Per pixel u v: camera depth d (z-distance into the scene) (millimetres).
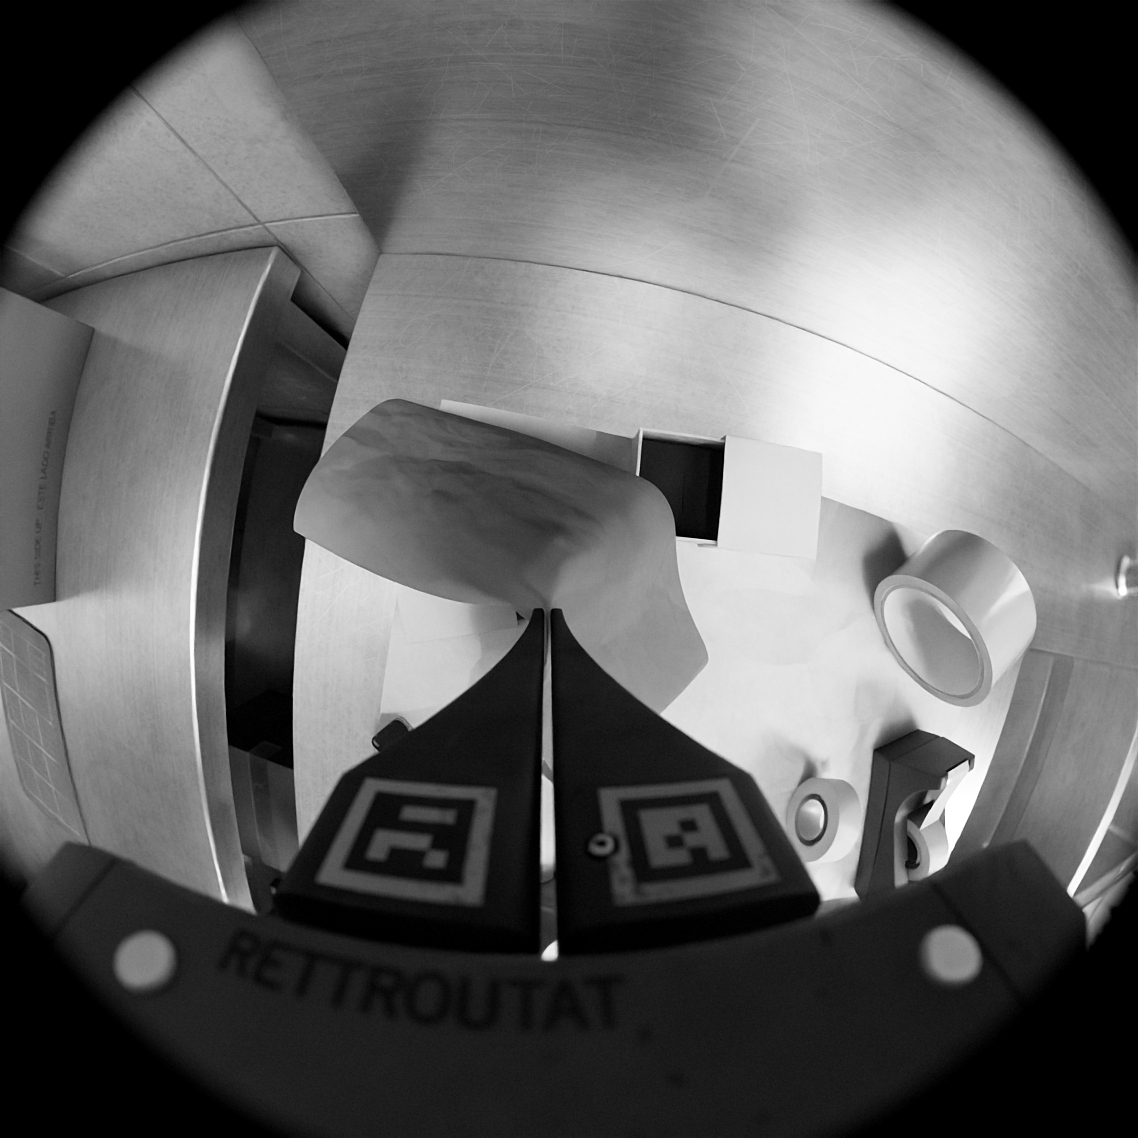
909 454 237
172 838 241
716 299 230
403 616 197
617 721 70
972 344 170
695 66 81
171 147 107
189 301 221
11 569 177
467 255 226
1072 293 91
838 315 204
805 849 210
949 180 84
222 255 219
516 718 71
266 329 246
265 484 933
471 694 79
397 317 227
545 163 143
